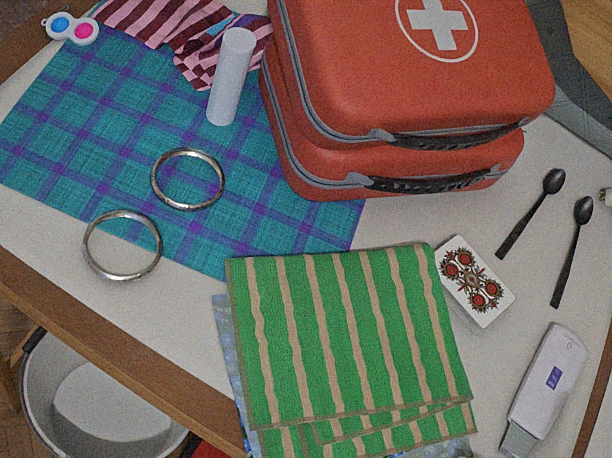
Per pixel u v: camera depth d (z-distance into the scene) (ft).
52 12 2.368
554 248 2.407
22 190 1.963
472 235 2.333
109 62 2.301
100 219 1.974
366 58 1.804
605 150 2.880
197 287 1.968
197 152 2.186
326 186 2.099
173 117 2.248
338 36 1.790
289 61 1.910
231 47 1.978
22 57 2.226
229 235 2.076
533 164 2.601
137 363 1.805
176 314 1.908
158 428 4.047
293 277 2.000
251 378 1.838
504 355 2.118
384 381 1.902
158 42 2.395
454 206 2.378
